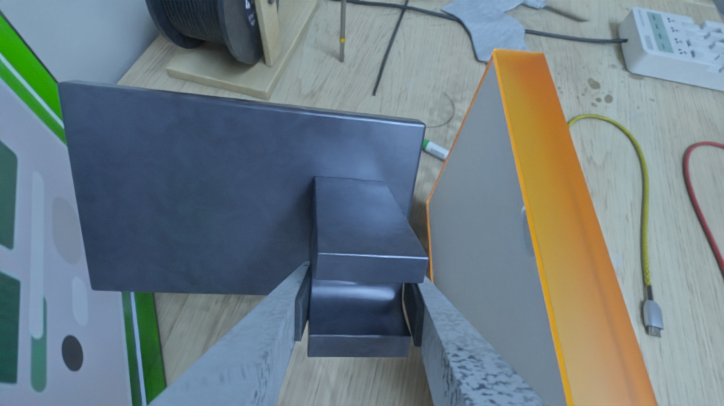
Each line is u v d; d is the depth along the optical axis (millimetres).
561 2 518
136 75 386
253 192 156
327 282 120
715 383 273
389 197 143
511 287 157
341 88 399
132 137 141
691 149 386
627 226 337
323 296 119
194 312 270
